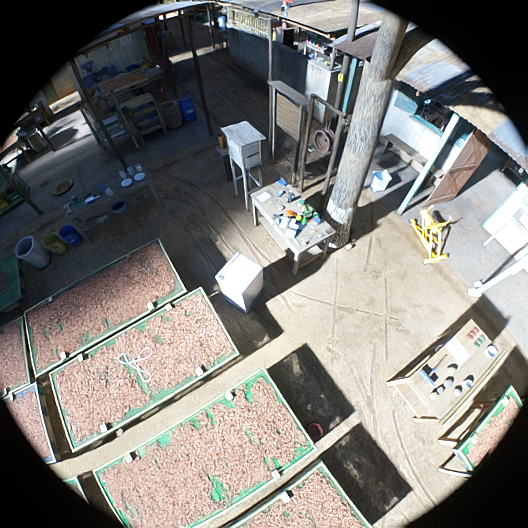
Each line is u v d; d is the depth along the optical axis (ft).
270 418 9.736
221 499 8.396
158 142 20.544
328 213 13.549
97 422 9.593
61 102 26.265
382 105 8.180
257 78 25.718
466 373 9.216
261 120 21.627
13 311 12.863
